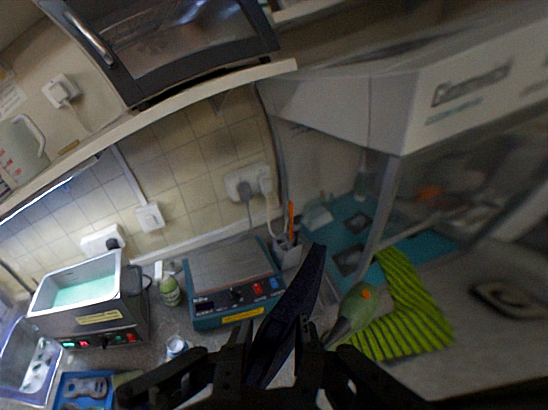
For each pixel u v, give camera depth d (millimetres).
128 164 500
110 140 260
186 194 496
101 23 251
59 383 515
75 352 596
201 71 153
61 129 496
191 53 141
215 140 372
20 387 808
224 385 52
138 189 527
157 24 193
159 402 72
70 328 501
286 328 60
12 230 784
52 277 624
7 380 781
